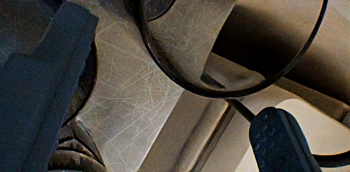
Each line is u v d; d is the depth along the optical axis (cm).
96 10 25.4
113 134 29.2
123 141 29.8
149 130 30.5
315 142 39.0
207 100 44.4
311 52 58.6
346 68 55.8
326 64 61.3
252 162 35.9
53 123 5.8
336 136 40.1
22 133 5.1
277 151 10.8
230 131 38.4
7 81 5.8
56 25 8.1
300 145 10.6
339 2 19.9
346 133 41.0
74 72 7.1
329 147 40.3
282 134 11.0
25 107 5.6
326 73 69.9
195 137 42.9
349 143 41.6
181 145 45.0
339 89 80.7
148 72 28.7
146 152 31.1
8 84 5.8
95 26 9.1
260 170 11.2
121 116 29.0
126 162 30.6
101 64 26.8
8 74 6.0
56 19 8.4
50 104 6.0
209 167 38.7
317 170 9.8
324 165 19.3
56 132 5.7
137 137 30.3
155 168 47.9
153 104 29.8
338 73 63.2
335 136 40.1
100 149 29.2
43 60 6.7
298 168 9.8
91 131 28.3
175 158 44.9
